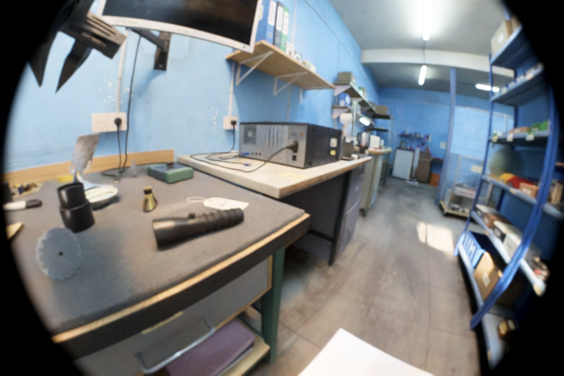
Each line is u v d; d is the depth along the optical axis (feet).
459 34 4.534
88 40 0.295
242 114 3.672
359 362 0.442
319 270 3.977
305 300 3.083
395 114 15.913
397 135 16.212
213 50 2.713
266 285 1.220
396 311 2.620
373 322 2.466
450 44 5.589
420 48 7.153
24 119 0.712
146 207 0.927
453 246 4.517
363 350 0.492
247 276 1.016
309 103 5.717
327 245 4.269
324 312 2.790
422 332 2.017
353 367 0.426
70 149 1.344
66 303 0.229
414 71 10.388
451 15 3.712
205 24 1.304
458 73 8.028
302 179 1.695
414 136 14.679
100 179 1.368
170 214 0.930
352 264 4.177
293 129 2.212
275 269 1.243
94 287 0.337
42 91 0.835
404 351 1.767
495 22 2.574
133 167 1.515
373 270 3.905
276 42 2.590
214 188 1.457
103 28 0.319
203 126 3.015
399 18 5.329
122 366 0.361
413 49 7.508
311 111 5.920
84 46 0.298
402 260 4.188
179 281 0.510
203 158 2.548
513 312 1.217
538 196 1.104
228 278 0.667
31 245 0.313
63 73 0.301
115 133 1.839
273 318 1.426
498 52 1.949
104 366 0.290
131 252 0.557
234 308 0.967
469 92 10.043
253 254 0.773
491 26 2.900
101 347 0.234
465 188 6.604
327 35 5.810
